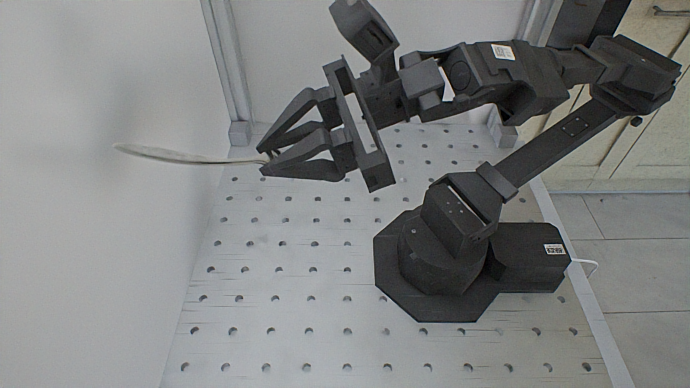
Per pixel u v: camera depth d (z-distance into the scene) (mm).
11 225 277
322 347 541
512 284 599
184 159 309
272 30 715
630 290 1373
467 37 725
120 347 415
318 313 575
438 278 550
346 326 562
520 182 528
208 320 565
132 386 439
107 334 392
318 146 328
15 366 279
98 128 377
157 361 499
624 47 499
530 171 524
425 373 519
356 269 625
